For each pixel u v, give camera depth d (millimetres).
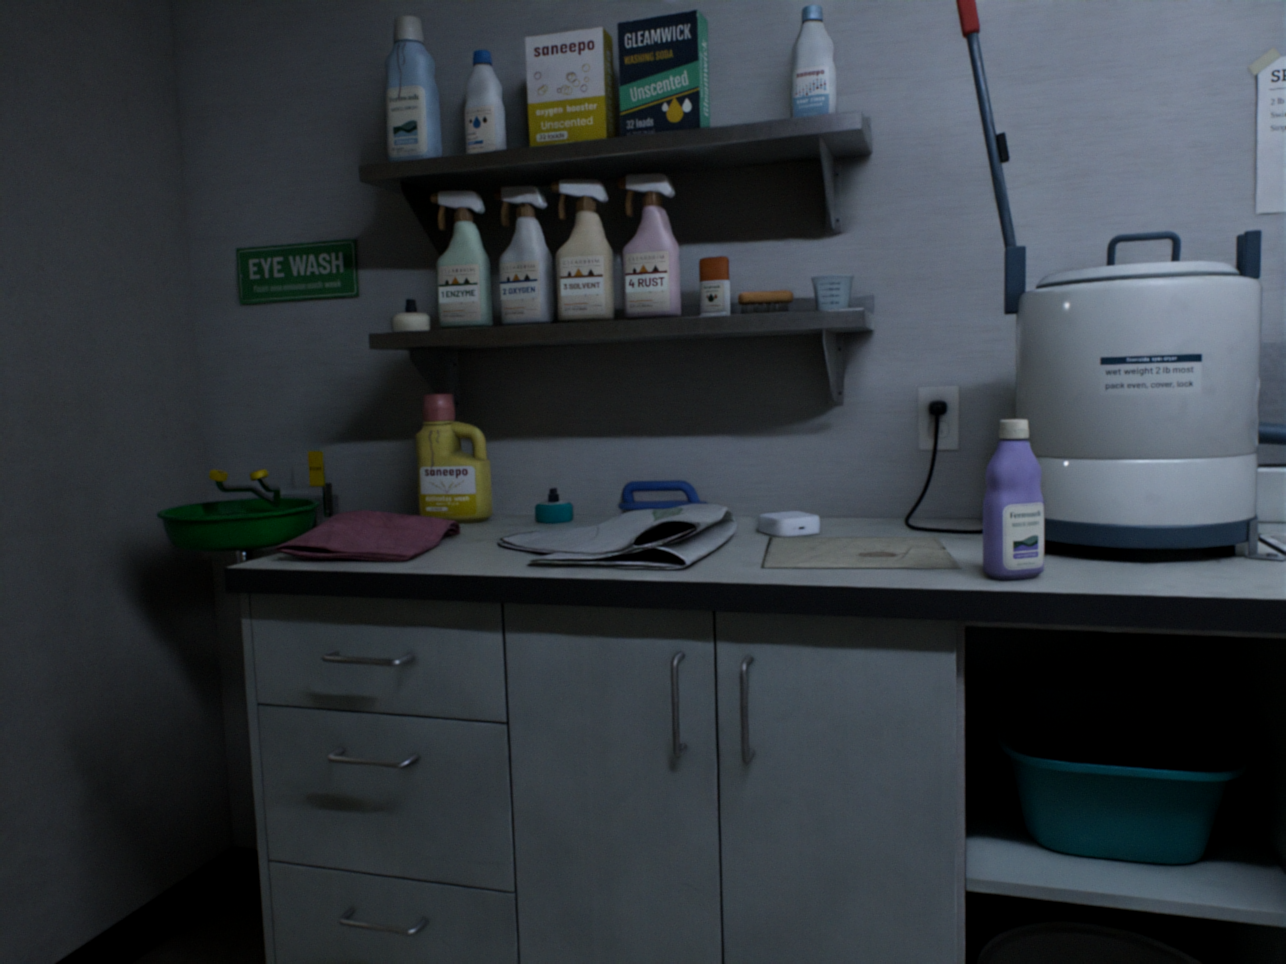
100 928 2025
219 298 2246
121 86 2077
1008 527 1254
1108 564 1355
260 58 2152
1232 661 1565
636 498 2001
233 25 2163
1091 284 1348
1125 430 1335
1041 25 1699
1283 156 1612
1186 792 1292
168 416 2200
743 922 1387
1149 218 1680
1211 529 1331
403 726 1518
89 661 2000
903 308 1812
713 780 1379
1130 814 1323
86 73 1994
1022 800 1416
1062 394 1387
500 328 1832
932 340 1803
